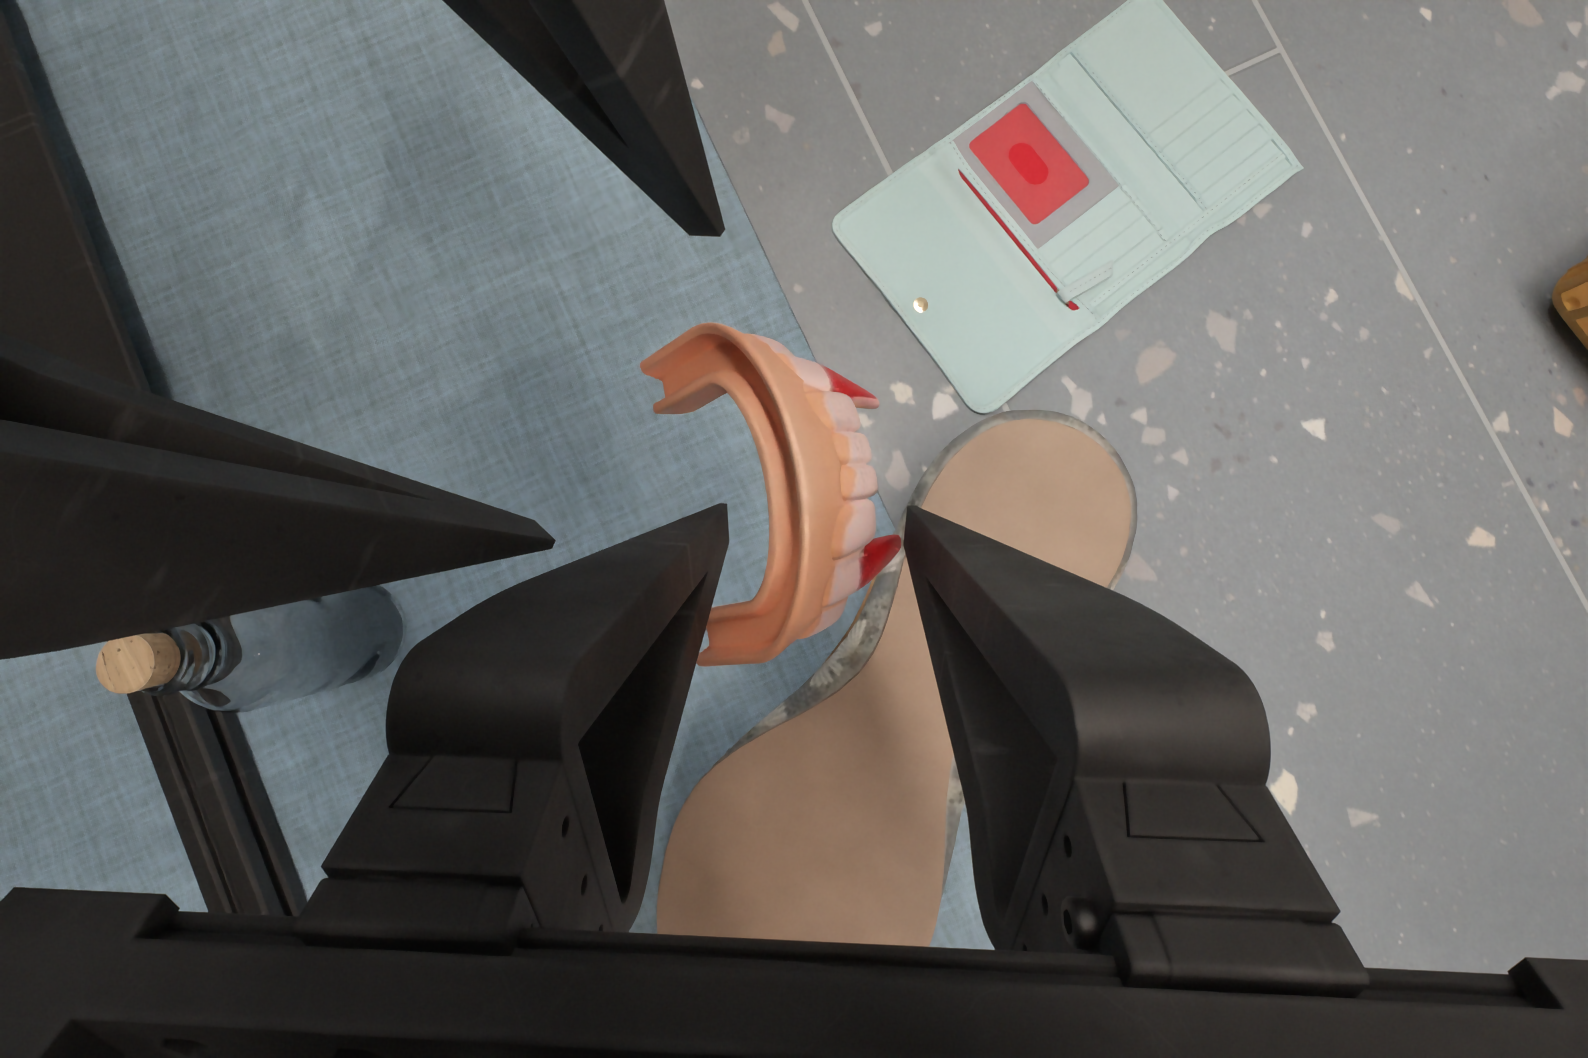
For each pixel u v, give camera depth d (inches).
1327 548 11.03
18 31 11.70
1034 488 8.72
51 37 11.70
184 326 11.29
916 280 11.30
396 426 11.17
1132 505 8.76
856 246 11.34
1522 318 11.36
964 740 4.25
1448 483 11.13
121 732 10.75
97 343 10.20
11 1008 2.21
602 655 3.21
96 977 2.28
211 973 2.28
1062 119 11.46
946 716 4.66
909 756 8.83
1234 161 11.44
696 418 11.20
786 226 11.43
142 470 2.50
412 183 11.51
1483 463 11.16
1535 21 11.80
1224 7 11.79
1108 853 2.50
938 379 11.23
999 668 3.56
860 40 11.71
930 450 11.13
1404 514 11.08
